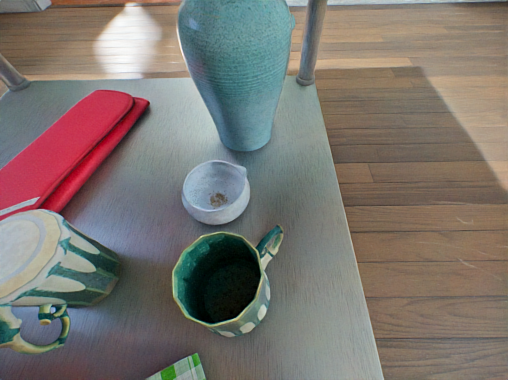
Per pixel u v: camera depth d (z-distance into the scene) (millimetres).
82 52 1184
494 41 1177
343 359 273
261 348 280
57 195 380
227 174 394
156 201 397
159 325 295
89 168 417
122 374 269
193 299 259
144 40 1244
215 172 393
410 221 638
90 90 578
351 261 336
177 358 276
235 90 315
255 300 190
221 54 276
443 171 731
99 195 406
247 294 308
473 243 601
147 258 343
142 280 326
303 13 1401
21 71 1094
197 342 285
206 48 275
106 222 377
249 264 326
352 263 334
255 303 199
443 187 698
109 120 467
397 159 761
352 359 273
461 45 1160
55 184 379
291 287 318
